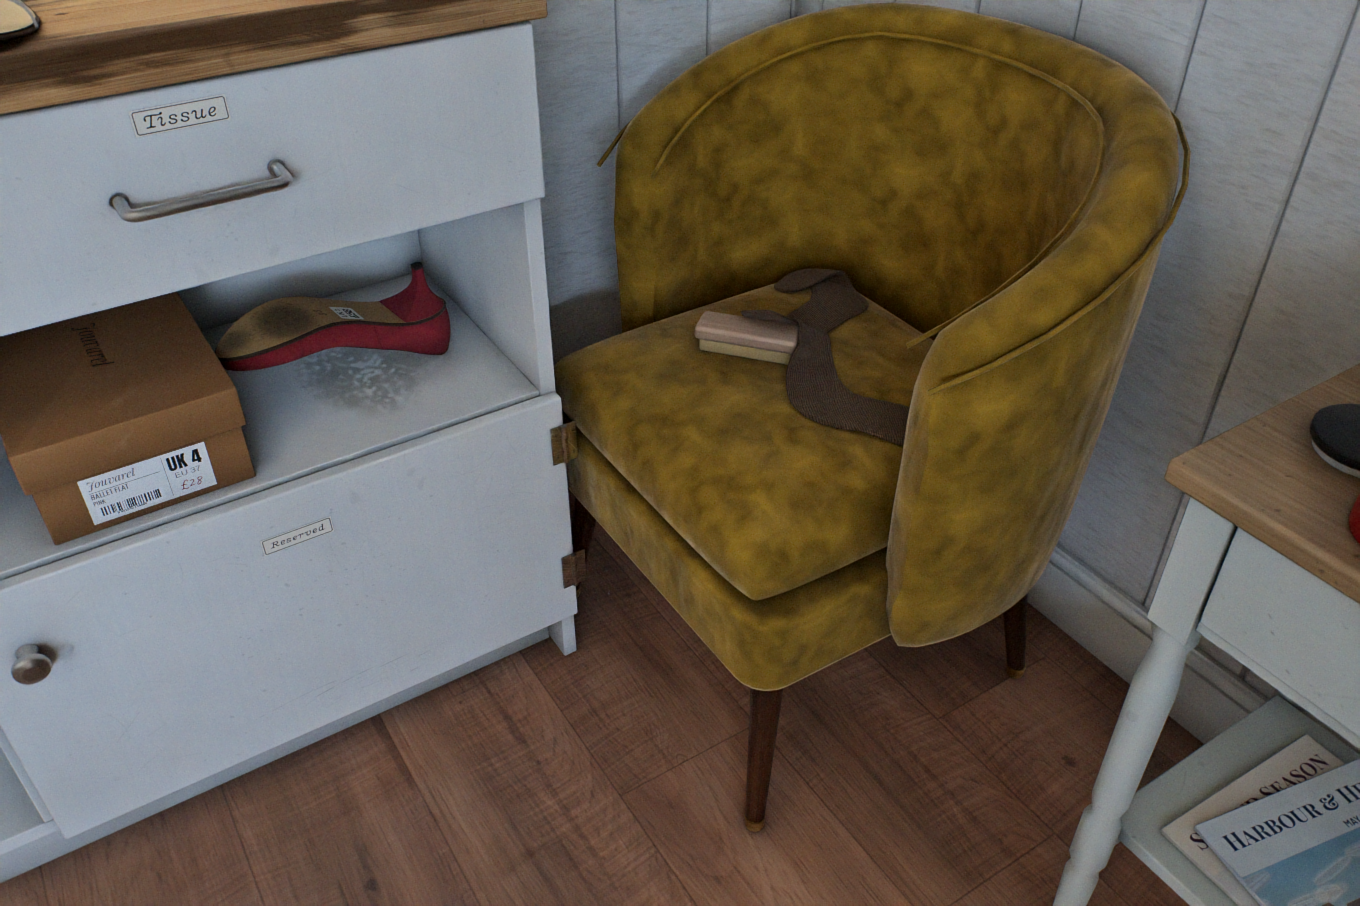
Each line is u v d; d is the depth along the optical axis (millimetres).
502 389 1193
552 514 1270
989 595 1095
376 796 1272
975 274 1292
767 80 1280
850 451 1096
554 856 1211
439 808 1260
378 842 1225
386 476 1113
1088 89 1072
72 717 1058
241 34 823
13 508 1036
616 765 1306
